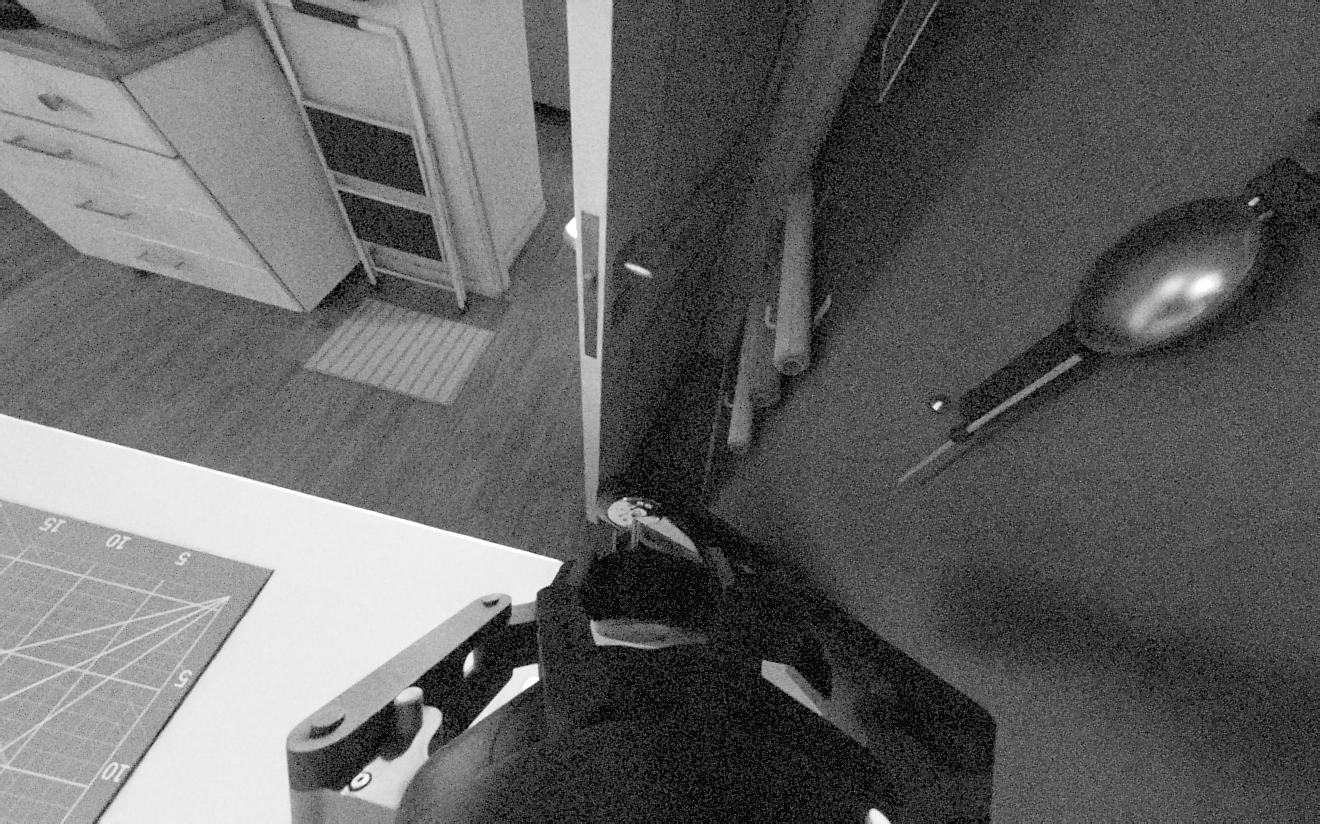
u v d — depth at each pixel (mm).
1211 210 178
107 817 239
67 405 1326
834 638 105
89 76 903
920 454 365
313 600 308
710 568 154
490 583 333
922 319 418
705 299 1486
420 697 84
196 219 1206
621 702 83
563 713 69
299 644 294
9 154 1149
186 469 341
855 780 66
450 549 341
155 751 255
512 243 1947
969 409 295
